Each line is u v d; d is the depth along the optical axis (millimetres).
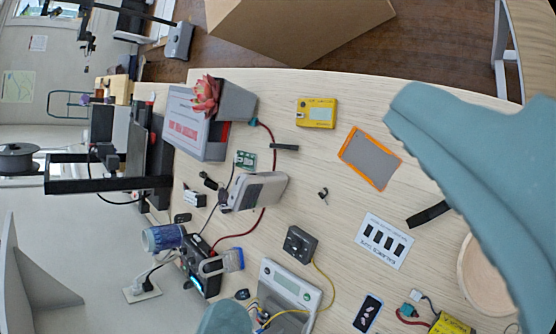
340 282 416
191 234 708
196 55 2159
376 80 366
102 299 607
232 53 1799
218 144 599
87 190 682
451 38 832
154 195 874
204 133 573
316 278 450
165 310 650
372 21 1025
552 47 208
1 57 1916
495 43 536
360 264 391
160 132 879
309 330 441
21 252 420
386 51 1042
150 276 775
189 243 669
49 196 1062
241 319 82
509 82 680
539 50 240
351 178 402
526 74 275
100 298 607
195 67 2167
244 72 575
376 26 1063
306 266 466
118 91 1389
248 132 569
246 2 818
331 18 979
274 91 513
